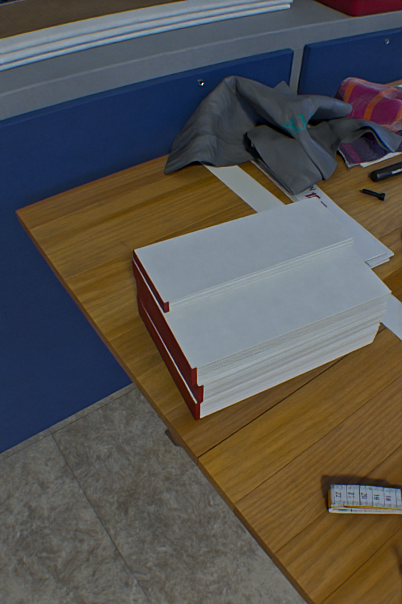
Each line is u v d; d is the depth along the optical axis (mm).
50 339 868
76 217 610
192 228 614
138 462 1091
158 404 452
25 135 609
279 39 782
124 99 667
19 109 597
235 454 427
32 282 765
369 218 658
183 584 932
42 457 1074
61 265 555
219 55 733
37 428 1001
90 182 660
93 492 1035
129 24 685
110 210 624
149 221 616
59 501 1014
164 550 972
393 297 566
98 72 633
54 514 995
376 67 950
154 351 490
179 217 626
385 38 911
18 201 662
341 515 399
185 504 1039
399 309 555
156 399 455
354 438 446
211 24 764
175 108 729
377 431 453
